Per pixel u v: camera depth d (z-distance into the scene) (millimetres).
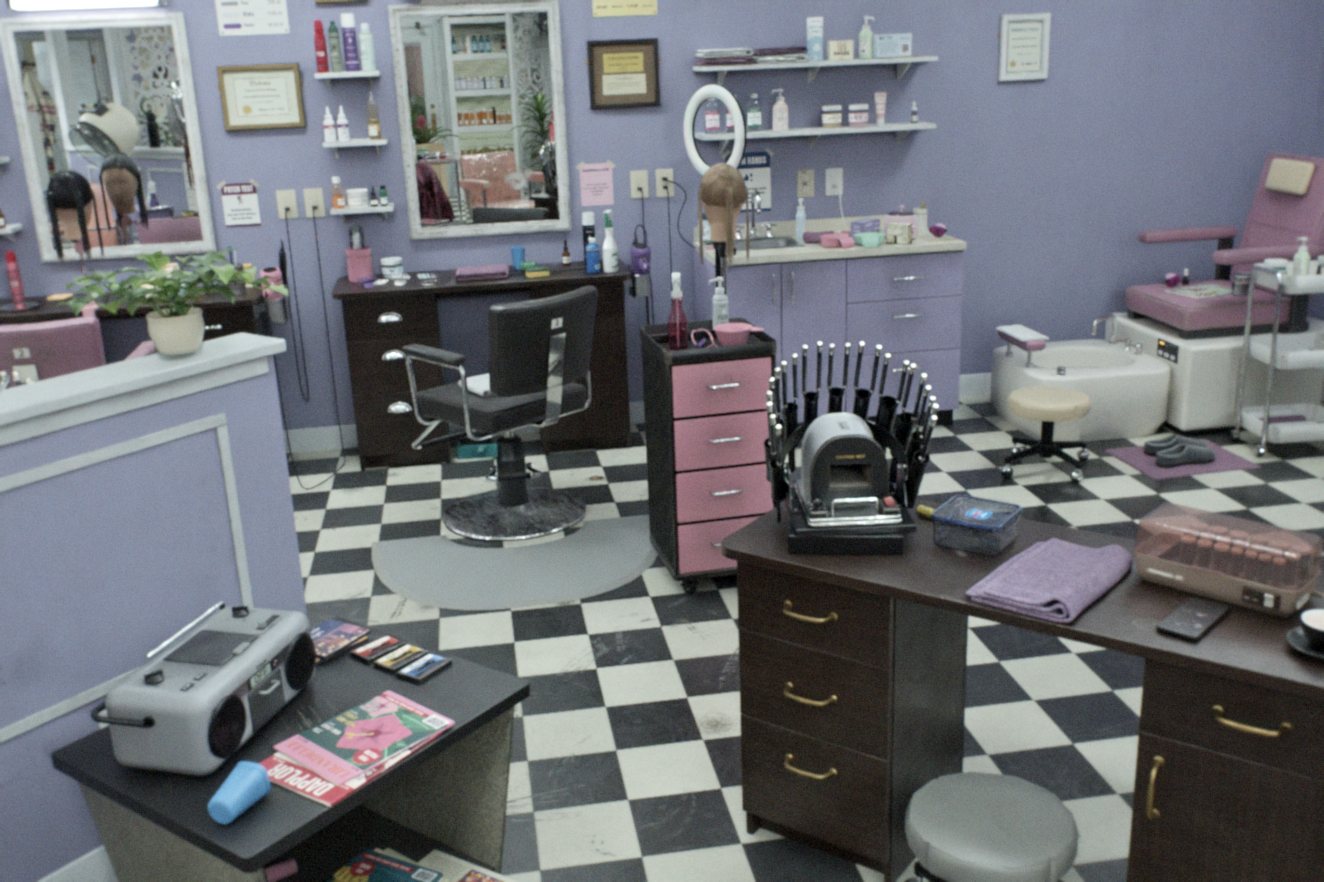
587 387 5031
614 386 5757
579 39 5688
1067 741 3333
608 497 5248
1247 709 2197
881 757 2687
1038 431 5704
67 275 5630
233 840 2108
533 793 3197
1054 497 5049
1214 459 5353
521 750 3394
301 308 5834
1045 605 2354
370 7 5511
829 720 2743
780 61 5663
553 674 3796
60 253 5117
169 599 2920
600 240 5964
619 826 3049
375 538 4909
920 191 6144
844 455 2697
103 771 2328
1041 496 5065
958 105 6051
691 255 6054
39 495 2631
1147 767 2335
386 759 2310
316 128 5619
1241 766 2230
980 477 5306
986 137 6119
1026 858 2356
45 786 2736
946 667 2873
